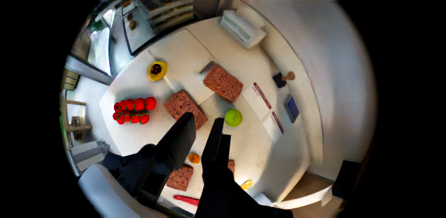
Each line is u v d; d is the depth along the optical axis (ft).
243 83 0.827
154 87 0.647
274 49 0.817
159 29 0.879
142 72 0.619
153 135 0.624
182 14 0.906
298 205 0.479
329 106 0.576
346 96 0.296
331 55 0.301
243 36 0.750
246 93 0.826
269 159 0.862
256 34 0.647
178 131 0.175
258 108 0.848
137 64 0.603
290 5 0.289
